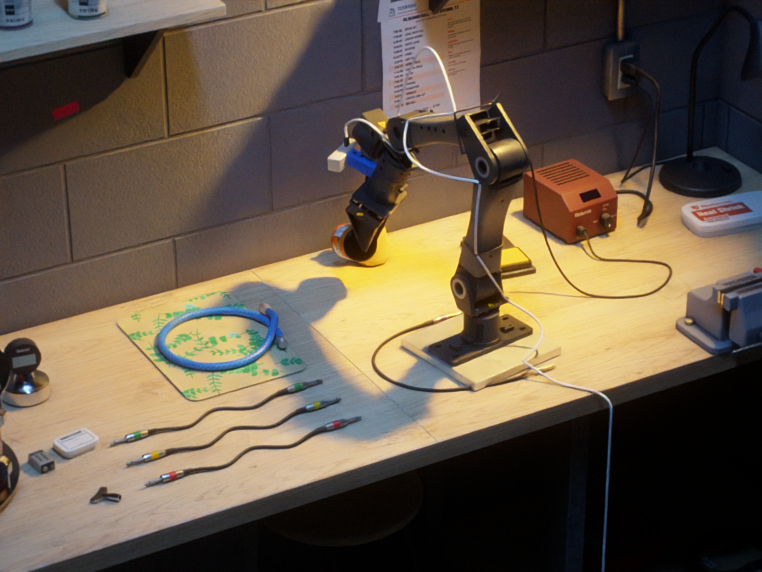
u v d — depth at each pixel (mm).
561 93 4493
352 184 4330
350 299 4185
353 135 4085
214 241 4225
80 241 4077
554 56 4444
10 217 3983
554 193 4356
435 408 3850
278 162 4221
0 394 3500
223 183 4179
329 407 3854
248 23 4058
